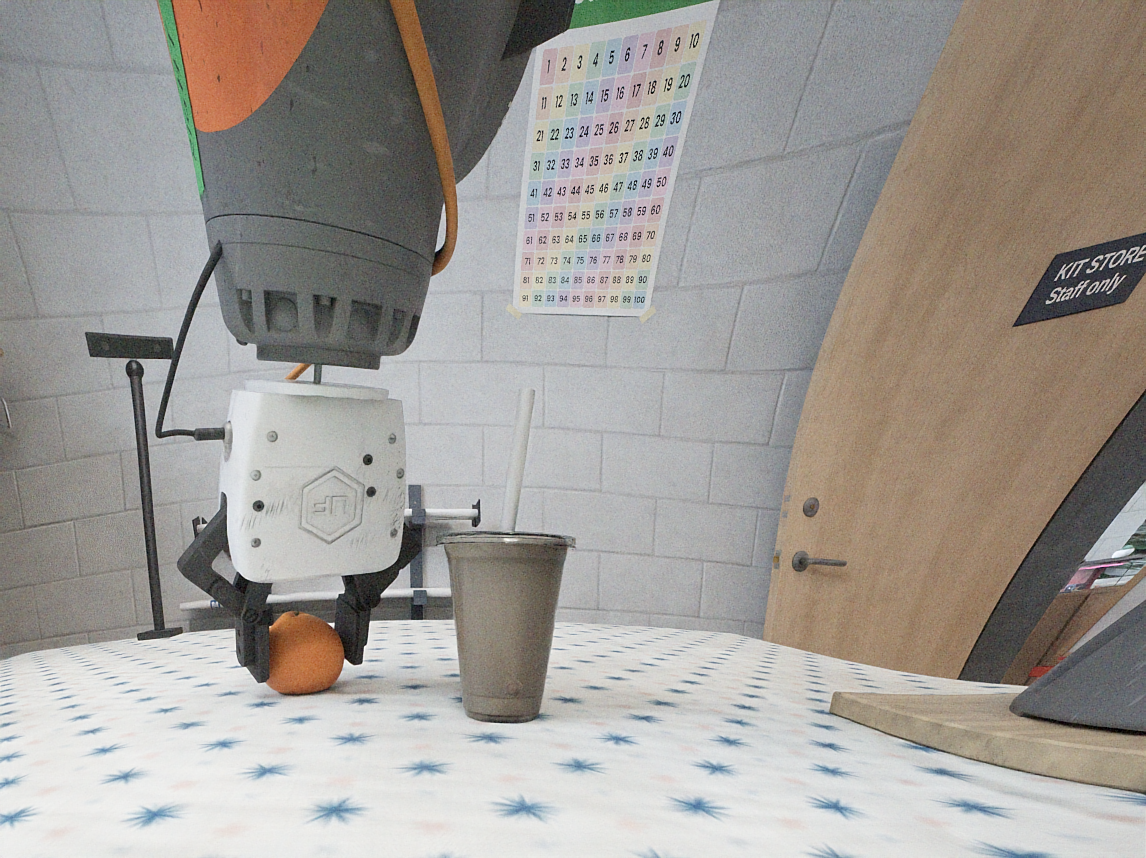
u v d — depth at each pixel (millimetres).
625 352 1433
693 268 1346
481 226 1311
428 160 174
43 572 1732
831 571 1485
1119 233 1207
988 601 1532
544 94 1221
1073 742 198
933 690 418
